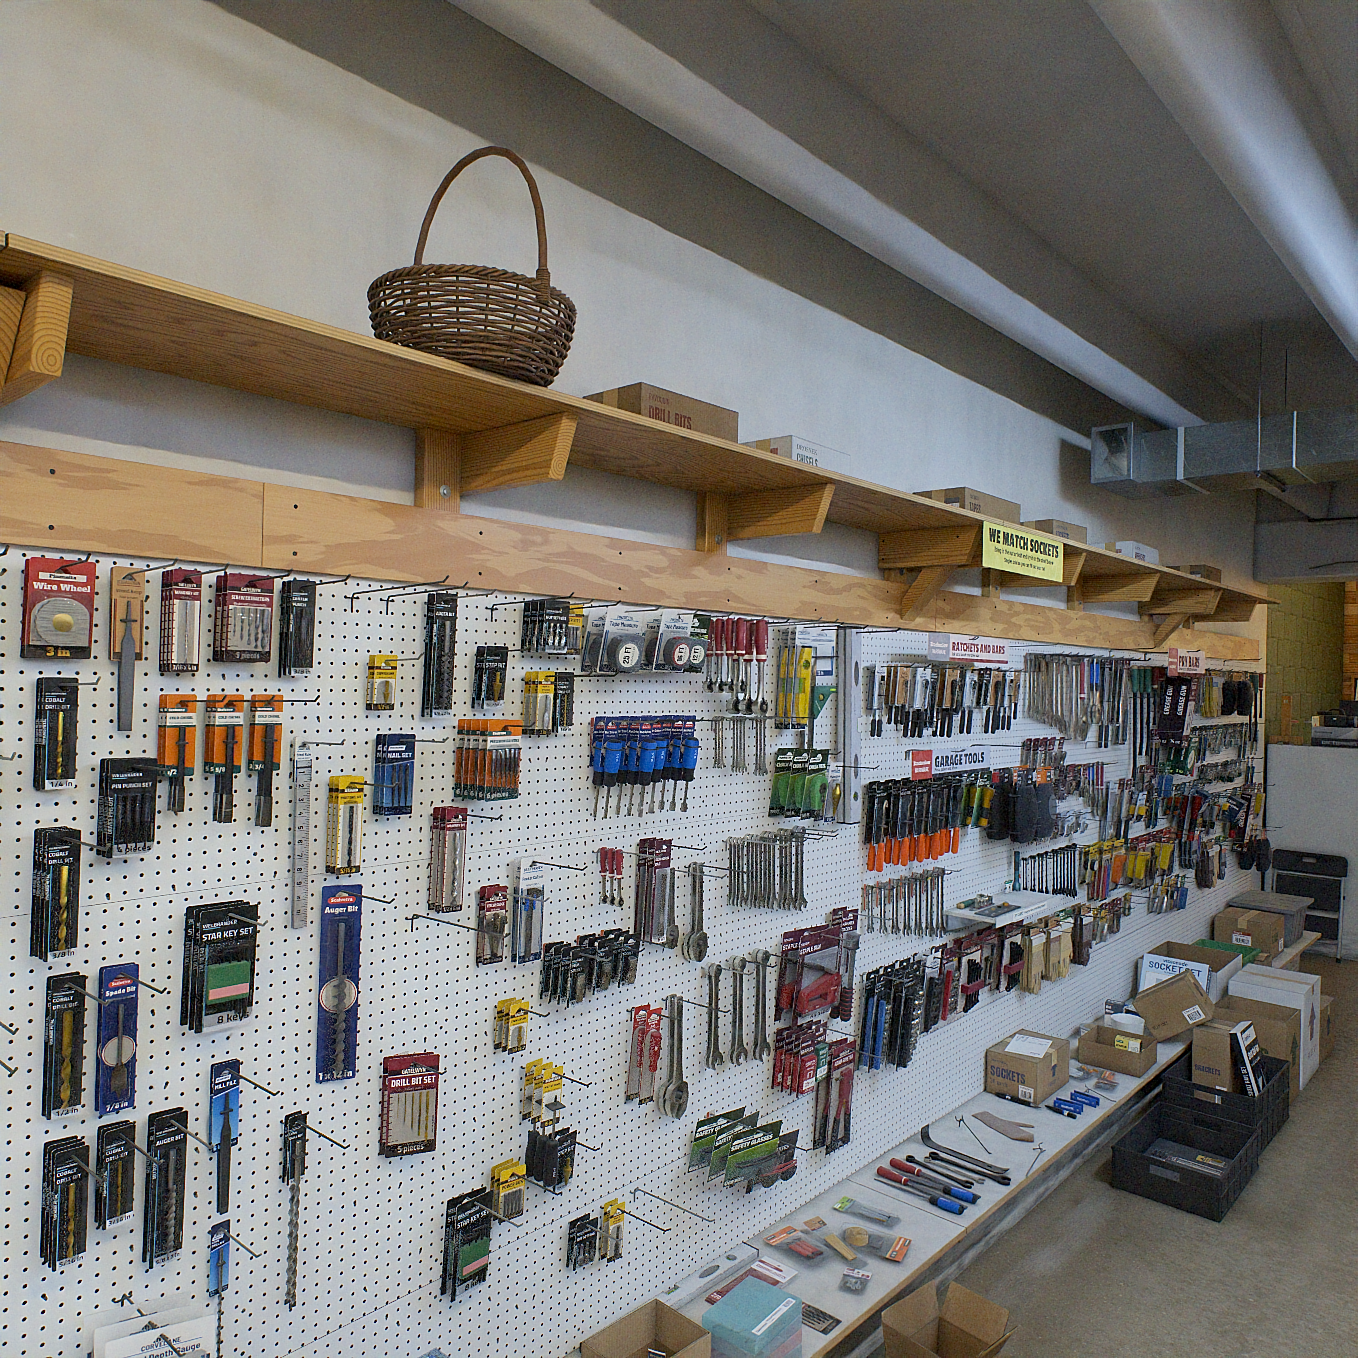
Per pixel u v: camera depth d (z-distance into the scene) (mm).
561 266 2394
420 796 2075
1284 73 2281
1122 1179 3778
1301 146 2445
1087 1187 3794
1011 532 3291
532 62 2320
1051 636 4363
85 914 1665
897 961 3480
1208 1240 3449
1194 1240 3447
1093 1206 3657
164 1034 1713
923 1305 2739
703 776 2726
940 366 3748
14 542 1523
